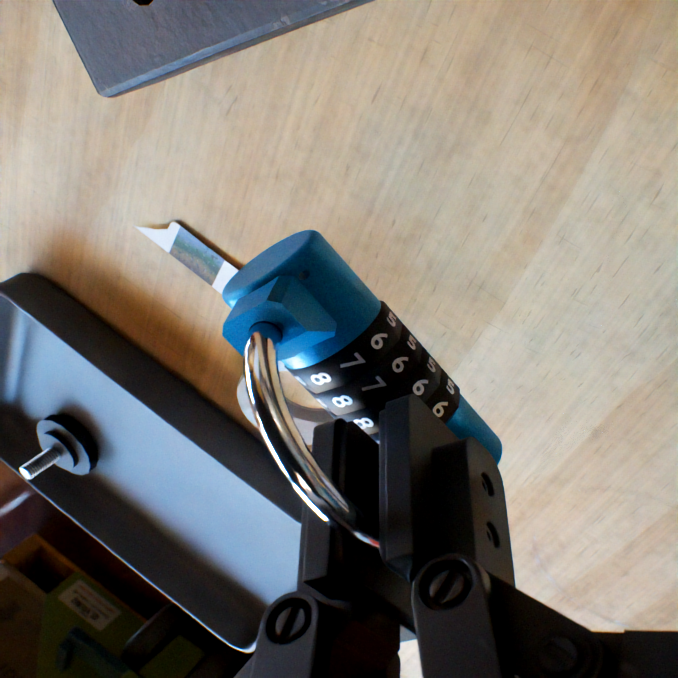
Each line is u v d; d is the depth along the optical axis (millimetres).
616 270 216
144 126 278
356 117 233
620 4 180
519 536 287
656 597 268
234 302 175
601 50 188
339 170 245
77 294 350
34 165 320
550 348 239
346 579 150
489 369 255
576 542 274
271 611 150
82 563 2041
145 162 286
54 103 295
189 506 385
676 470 238
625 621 281
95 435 396
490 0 195
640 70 186
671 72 182
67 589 1956
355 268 262
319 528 155
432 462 162
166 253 306
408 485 151
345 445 168
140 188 295
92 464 399
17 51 291
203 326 316
